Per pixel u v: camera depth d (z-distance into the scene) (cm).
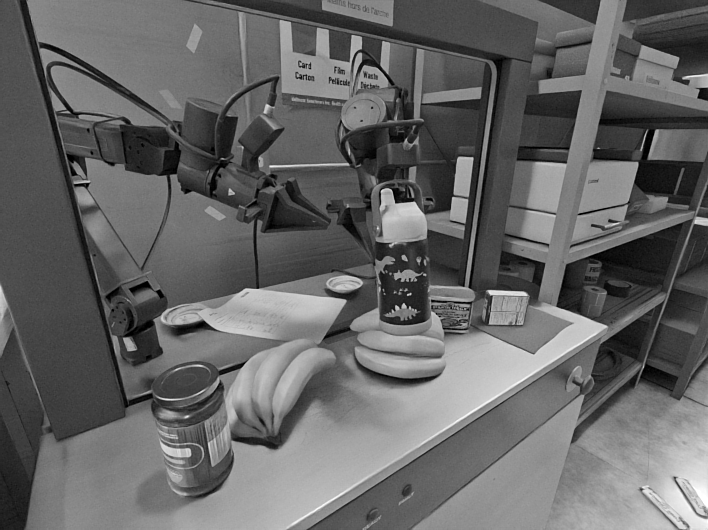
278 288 95.4
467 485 60.1
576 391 79.3
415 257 44.9
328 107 103.1
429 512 54.9
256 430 47.5
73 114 55.2
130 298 57.6
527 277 161.0
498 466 65.6
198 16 79.1
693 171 158.6
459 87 130.1
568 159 81.2
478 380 60.4
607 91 77.8
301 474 43.0
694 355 162.8
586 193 91.0
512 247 97.7
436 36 62.7
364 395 56.4
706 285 161.1
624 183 103.1
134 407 53.0
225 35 83.2
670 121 155.2
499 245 93.8
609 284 158.3
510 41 73.7
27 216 38.6
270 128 42.3
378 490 44.6
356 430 49.6
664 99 95.7
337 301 88.0
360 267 111.8
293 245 109.8
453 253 156.7
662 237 171.6
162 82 78.9
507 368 63.7
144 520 37.5
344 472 43.4
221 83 85.6
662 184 168.0
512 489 73.9
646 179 172.6
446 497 56.6
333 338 72.1
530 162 94.8
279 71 92.5
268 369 48.2
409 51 113.3
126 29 72.8
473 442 56.4
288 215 47.1
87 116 73.3
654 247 173.6
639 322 184.6
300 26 92.1
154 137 45.3
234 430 47.2
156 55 76.9
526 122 159.3
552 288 89.9
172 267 91.5
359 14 53.4
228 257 99.2
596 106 75.2
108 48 72.1
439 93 108.1
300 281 100.2
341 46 99.9
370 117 47.2
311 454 45.7
